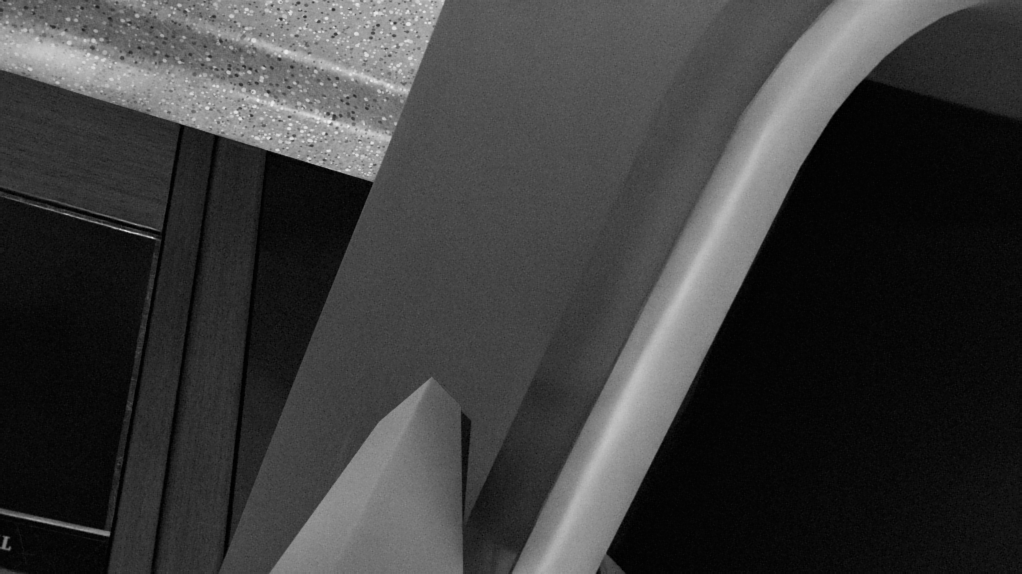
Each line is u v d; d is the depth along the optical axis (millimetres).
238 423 1368
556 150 147
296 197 1605
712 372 246
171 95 495
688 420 249
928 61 143
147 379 1348
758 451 227
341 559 74
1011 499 178
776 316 233
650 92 126
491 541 103
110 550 1213
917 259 206
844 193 226
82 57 481
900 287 207
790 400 223
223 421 1337
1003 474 180
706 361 247
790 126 81
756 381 233
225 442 1322
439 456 102
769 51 91
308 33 506
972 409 187
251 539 223
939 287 200
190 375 1360
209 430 1324
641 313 83
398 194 203
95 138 1537
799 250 233
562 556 87
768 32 92
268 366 1421
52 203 1454
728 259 84
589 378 98
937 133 209
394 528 83
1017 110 153
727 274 86
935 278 201
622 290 97
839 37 78
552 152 148
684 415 250
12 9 472
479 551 104
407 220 194
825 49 78
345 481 101
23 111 1519
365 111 513
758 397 232
